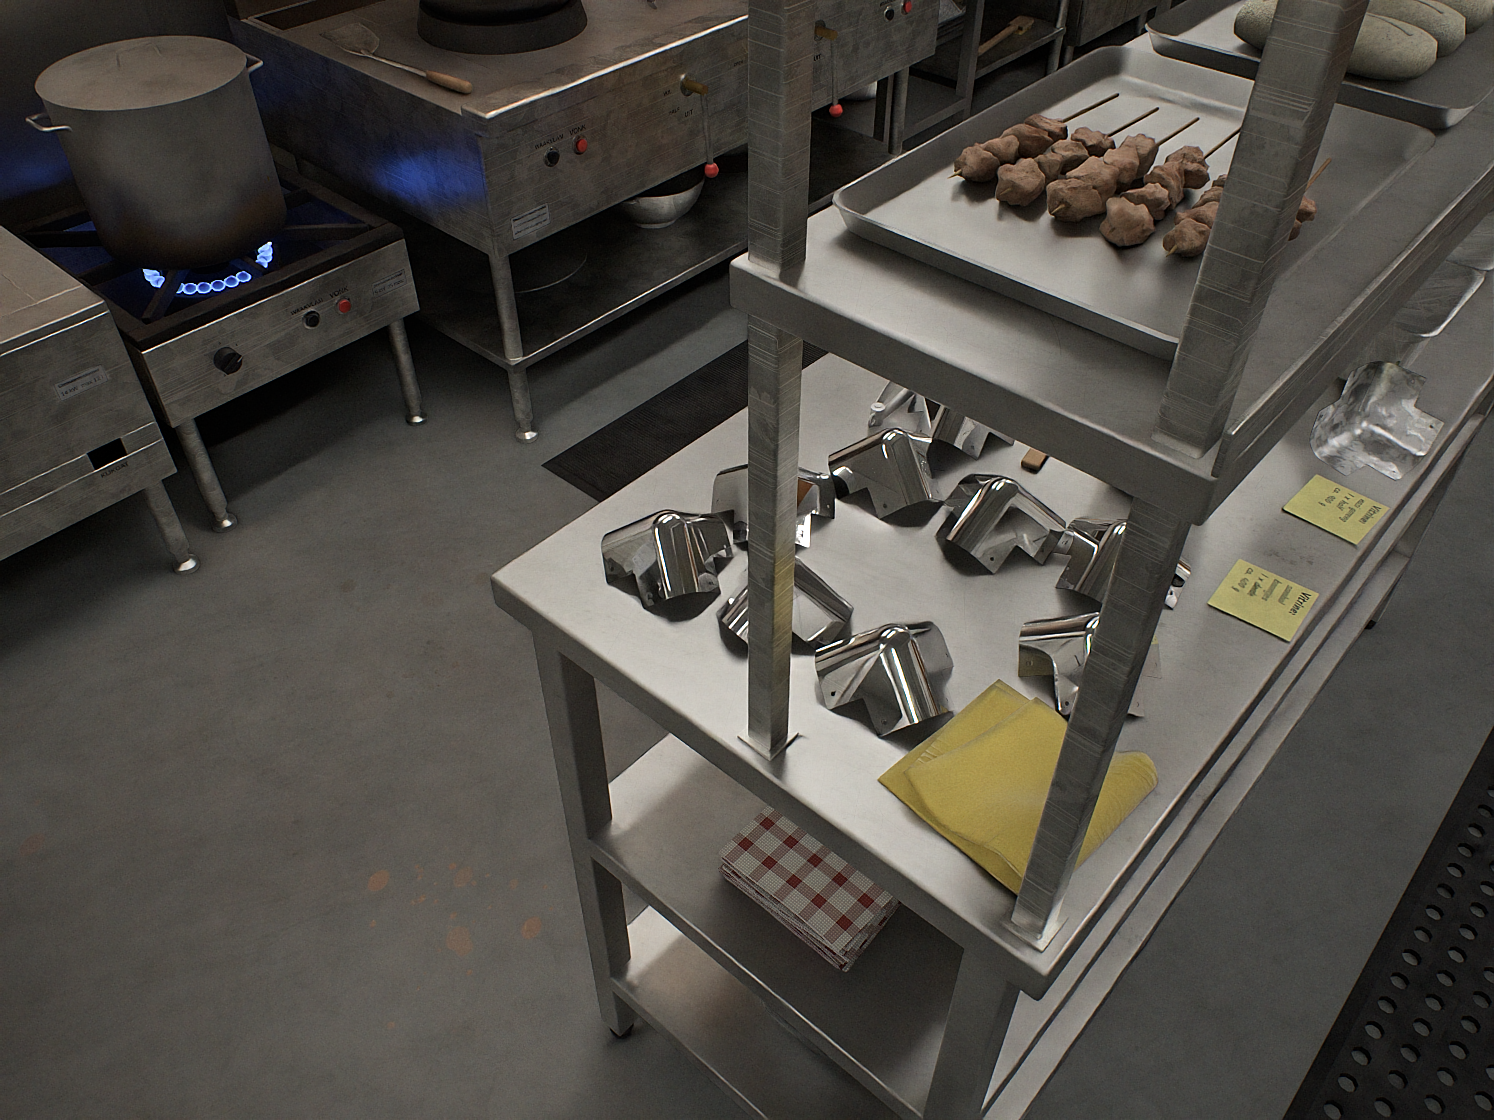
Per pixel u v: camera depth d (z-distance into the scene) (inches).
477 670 86.90
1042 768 36.58
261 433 107.98
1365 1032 66.70
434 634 89.56
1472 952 70.38
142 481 86.33
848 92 116.21
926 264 26.11
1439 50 34.20
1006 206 27.93
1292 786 79.59
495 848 75.75
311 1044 66.31
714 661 40.13
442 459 105.28
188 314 86.23
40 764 80.46
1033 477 47.51
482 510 100.18
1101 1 163.80
